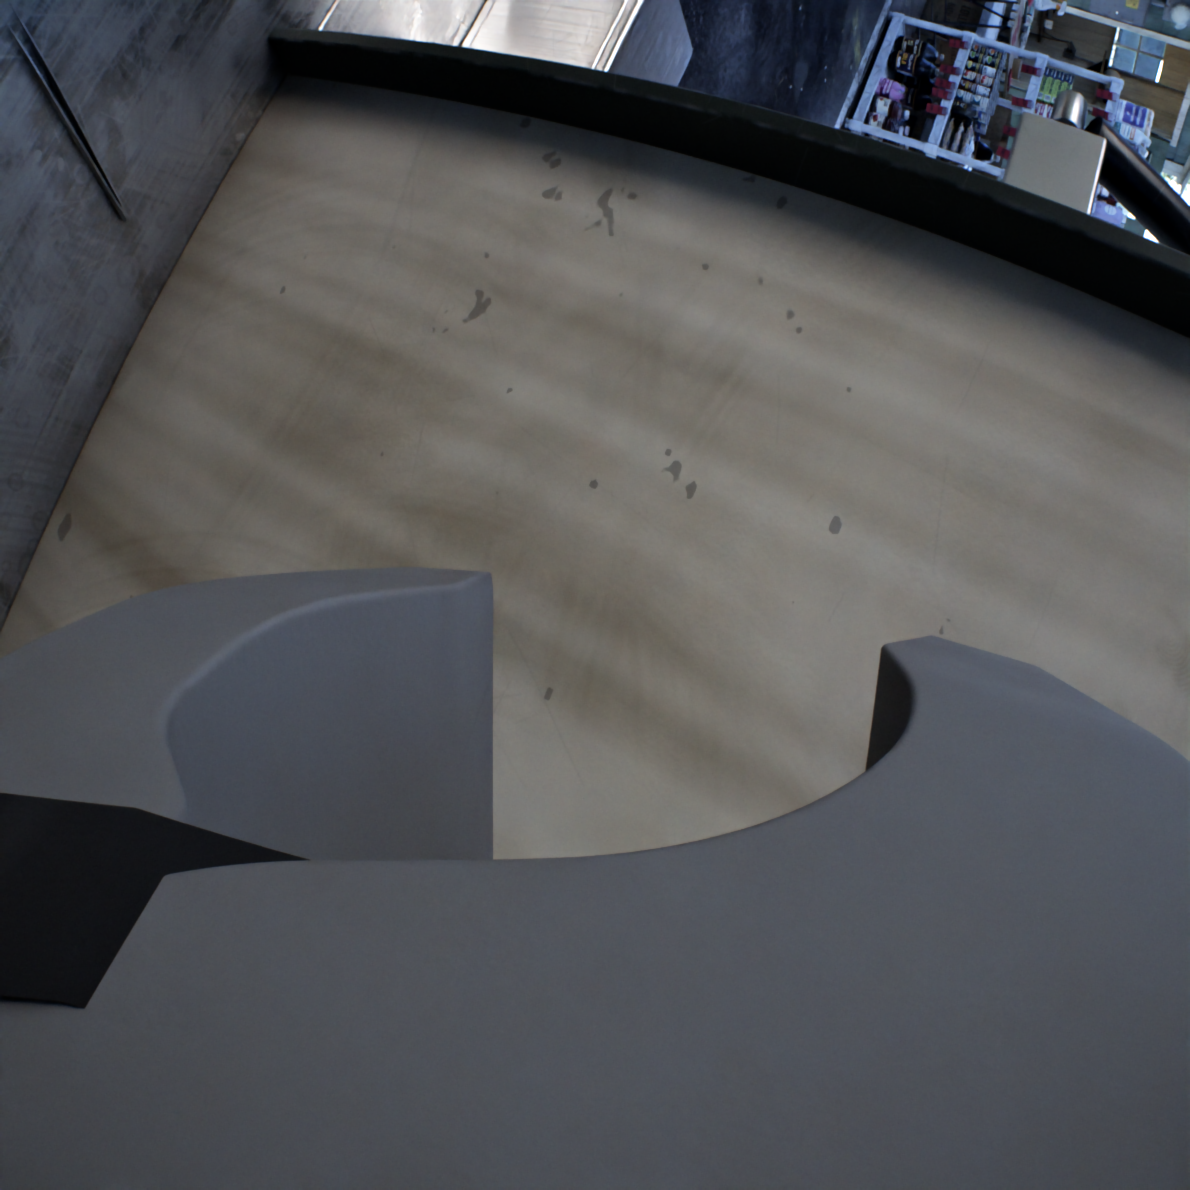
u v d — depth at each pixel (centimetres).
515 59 42.4
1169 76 757.3
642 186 41.1
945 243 35.5
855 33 420.4
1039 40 810.8
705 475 35.7
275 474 42.8
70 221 43.4
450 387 40.9
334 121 50.2
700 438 36.3
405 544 39.1
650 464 36.6
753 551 34.2
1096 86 752.3
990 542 31.4
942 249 35.5
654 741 33.2
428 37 63.5
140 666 5.2
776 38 336.7
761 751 31.8
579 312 40.0
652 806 32.5
